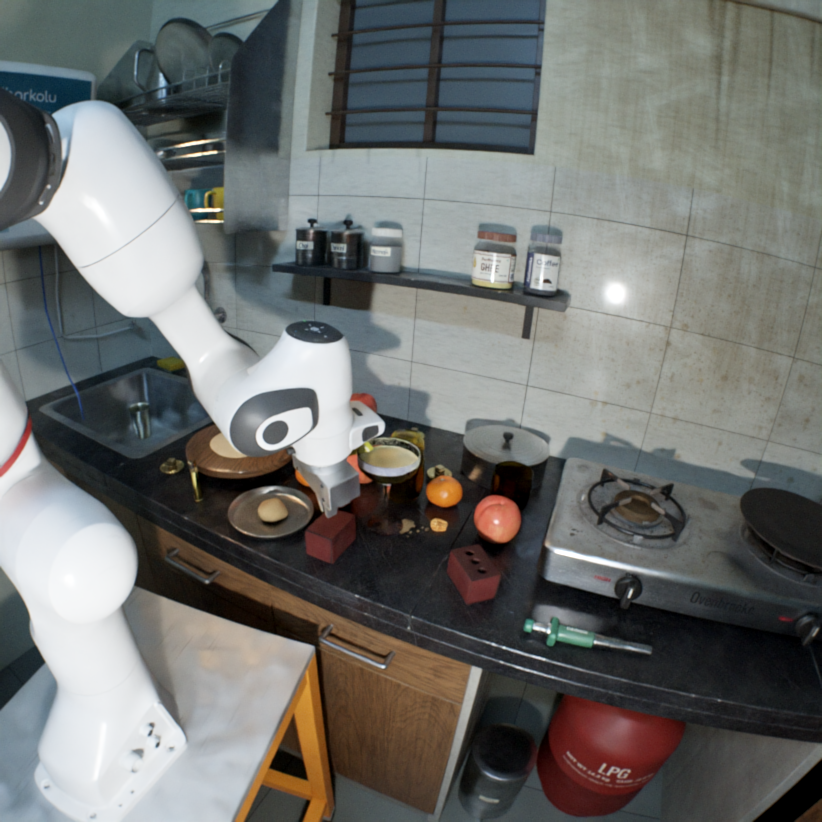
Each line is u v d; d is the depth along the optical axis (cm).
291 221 120.9
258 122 99.4
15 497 32.3
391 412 128.4
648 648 57.2
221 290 138.1
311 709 69.2
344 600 68.7
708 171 80.0
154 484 87.2
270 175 109.2
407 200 107.3
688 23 70.1
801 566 61.6
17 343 109.8
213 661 61.6
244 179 101.4
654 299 93.6
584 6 76.8
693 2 67.8
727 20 66.5
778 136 71.3
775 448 91.7
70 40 94.2
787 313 82.3
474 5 95.7
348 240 106.0
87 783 35.8
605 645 58.4
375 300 119.3
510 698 136.3
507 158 95.5
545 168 93.2
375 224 112.4
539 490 98.9
